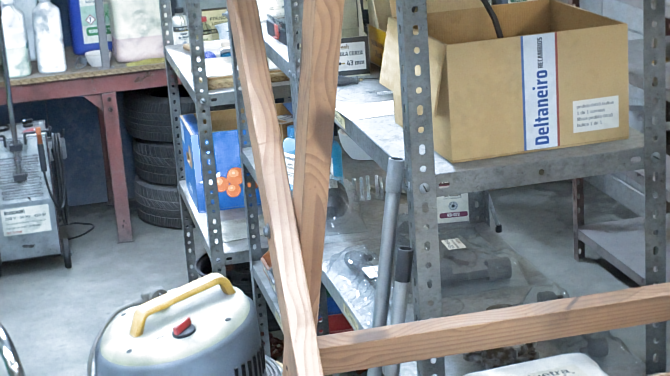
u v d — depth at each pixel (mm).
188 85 3995
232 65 3767
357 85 2675
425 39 1995
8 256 5064
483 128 2101
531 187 5740
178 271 5047
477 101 2087
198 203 4335
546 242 5074
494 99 2093
